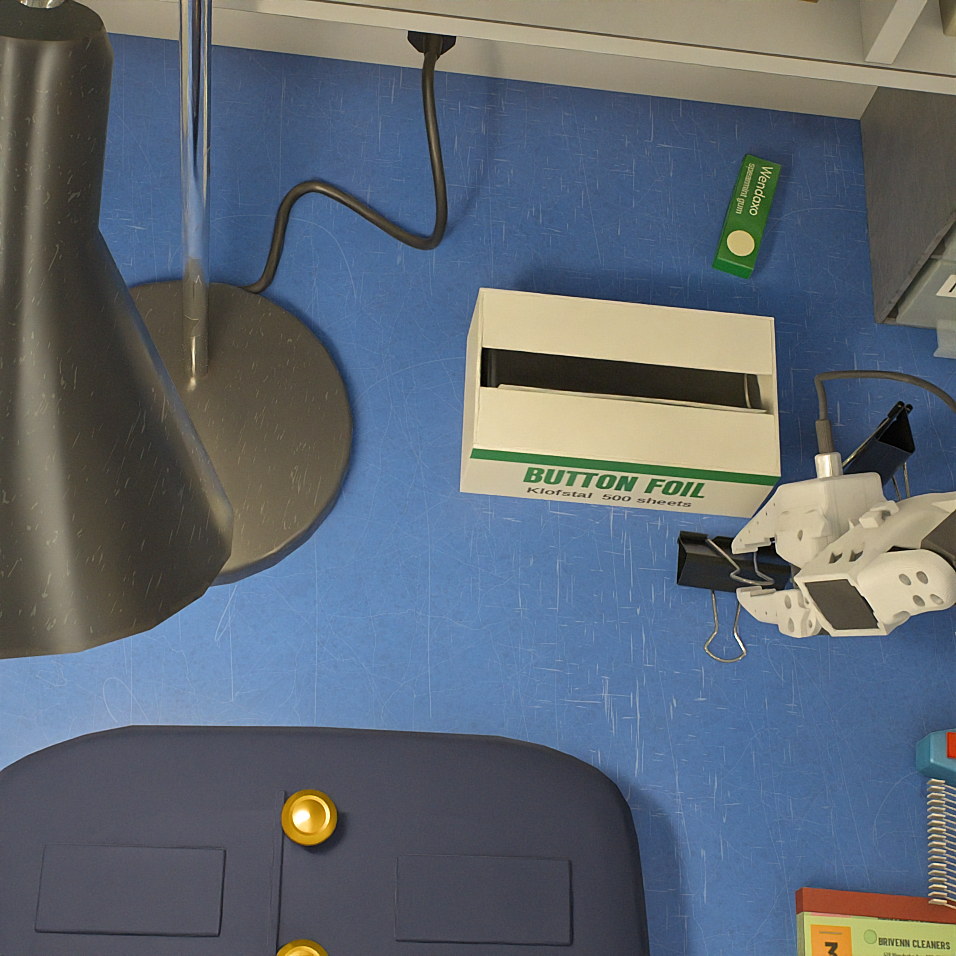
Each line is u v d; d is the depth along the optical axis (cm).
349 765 68.3
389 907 65.8
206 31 57.3
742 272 85.3
